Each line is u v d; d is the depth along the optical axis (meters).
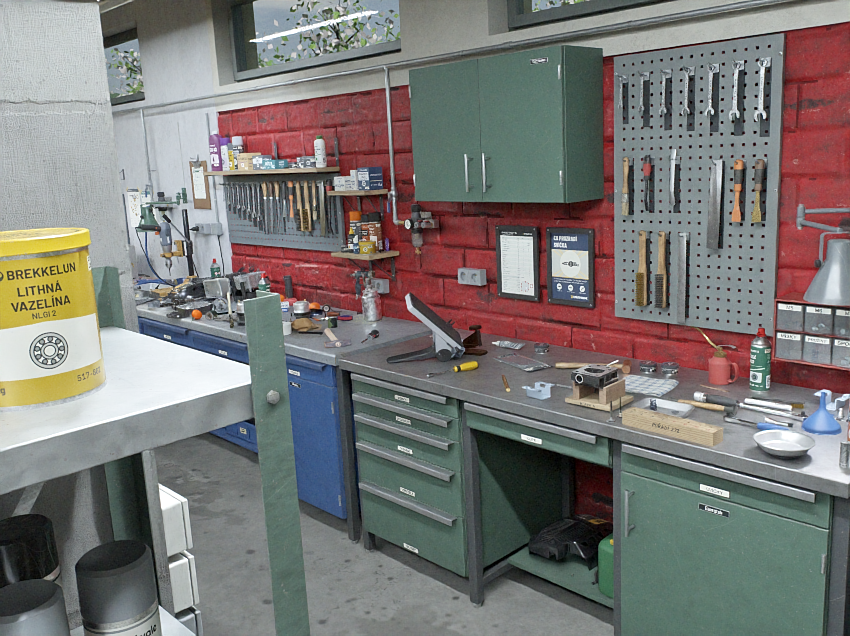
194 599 1.072
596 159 3.025
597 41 2.991
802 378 2.660
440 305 3.892
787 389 2.626
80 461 0.569
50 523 0.769
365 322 4.013
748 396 2.576
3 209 0.854
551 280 3.327
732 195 2.697
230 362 0.729
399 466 3.208
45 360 0.615
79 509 0.949
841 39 2.403
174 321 4.437
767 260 2.649
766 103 2.563
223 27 4.936
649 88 2.848
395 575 3.320
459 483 2.964
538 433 2.637
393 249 4.048
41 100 0.871
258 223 4.870
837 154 2.463
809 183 2.543
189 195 5.478
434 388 2.920
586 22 3.010
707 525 2.237
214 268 5.250
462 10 3.438
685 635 2.355
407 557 3.463
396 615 3.032
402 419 3.139
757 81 2.571
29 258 0.599
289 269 4.758
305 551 3.563
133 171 6.046
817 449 2.117
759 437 2.139
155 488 1.011
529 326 3.482
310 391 3.594
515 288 3.484
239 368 0.706
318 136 4.157
